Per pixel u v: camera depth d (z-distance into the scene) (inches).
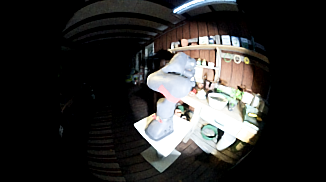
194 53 49.14
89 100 72.58
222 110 18.49
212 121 20.68
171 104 14.04
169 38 70.38
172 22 54.73
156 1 21.61
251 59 11.35
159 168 18.75
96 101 75.08
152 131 14.72
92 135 27.04
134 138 38.73
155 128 14.93
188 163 20.16
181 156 26.08
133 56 252.76
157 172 16.19
